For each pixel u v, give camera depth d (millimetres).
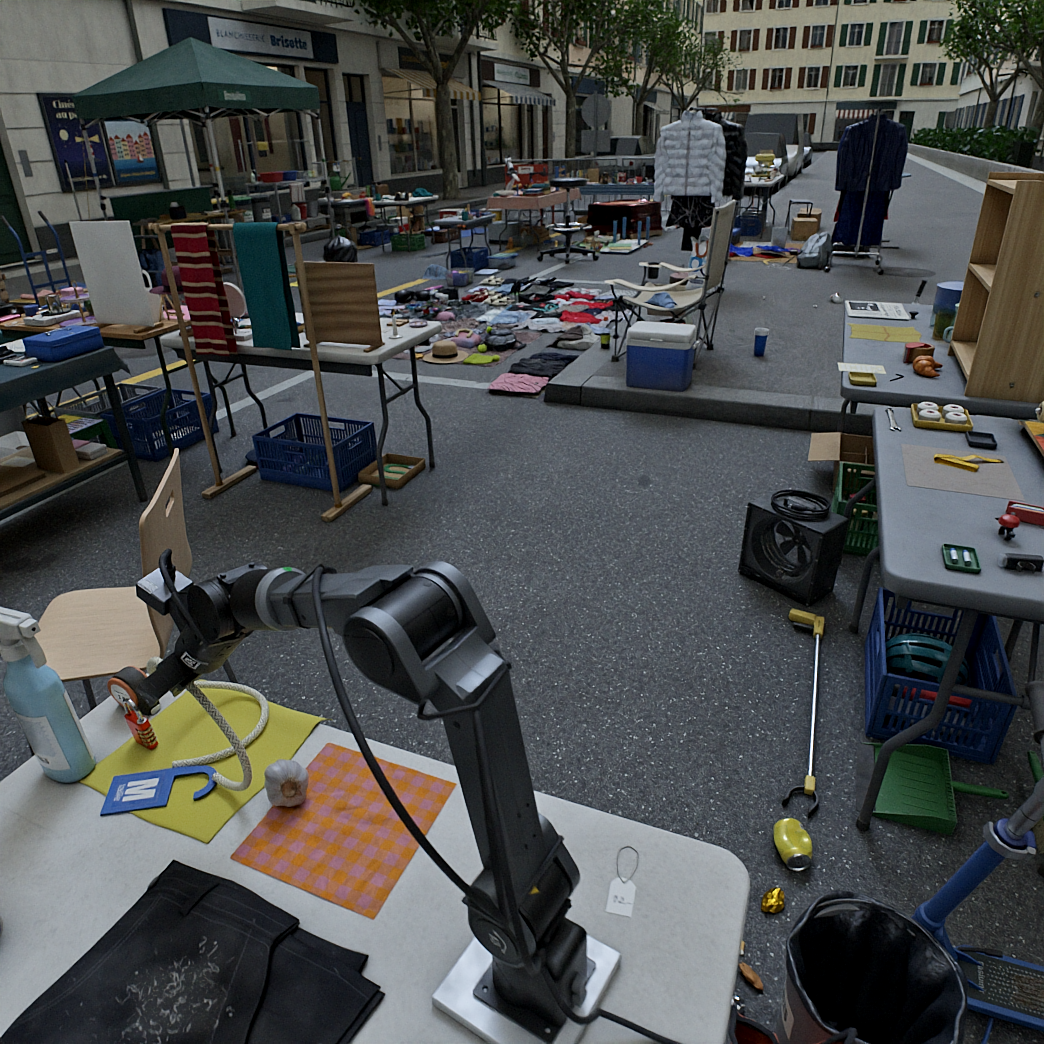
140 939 727
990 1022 1276
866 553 2775
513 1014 660
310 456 3765
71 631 1776
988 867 1106
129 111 7708
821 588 2511
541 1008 648
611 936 742
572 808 889
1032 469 1696
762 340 4764
